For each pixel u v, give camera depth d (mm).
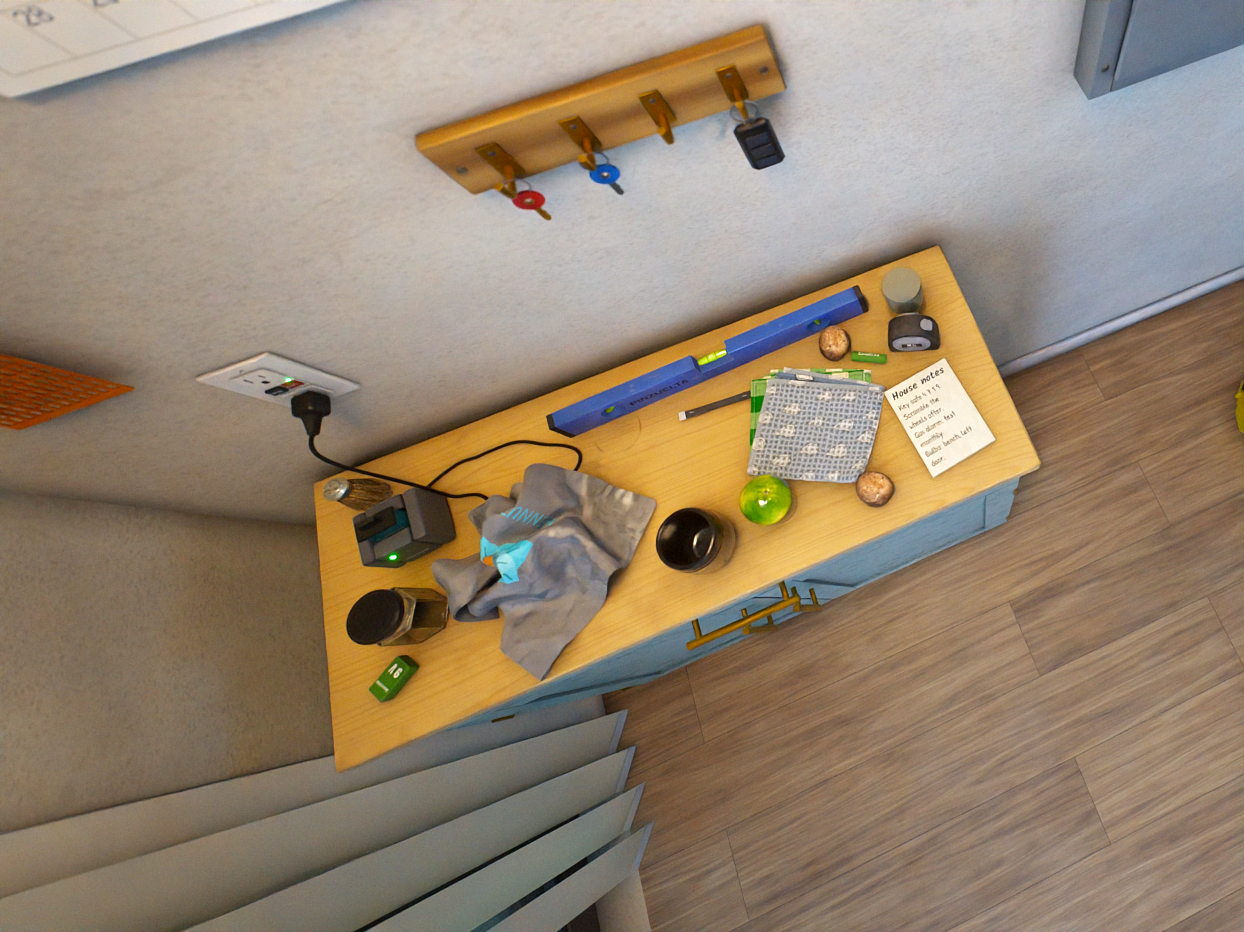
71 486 765
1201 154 1190
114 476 779
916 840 1503
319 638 1007
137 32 419
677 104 622
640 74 583
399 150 570
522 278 767
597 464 940
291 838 807
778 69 636
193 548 889
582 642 860
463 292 749
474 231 680
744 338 950
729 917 1455
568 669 849
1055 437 1823
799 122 730
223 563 918
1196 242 1581
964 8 684
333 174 565
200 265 589
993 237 1146
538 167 621
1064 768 1550
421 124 558
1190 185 1286
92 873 623
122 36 418
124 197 513
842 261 1016
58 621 731
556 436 955
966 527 1470
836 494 924
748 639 1650
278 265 621
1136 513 1751
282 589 982
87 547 781
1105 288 1605
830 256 991
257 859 771
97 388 659
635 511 908
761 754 1563
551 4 516
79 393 629
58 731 698
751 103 680
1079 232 1269
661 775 1549
